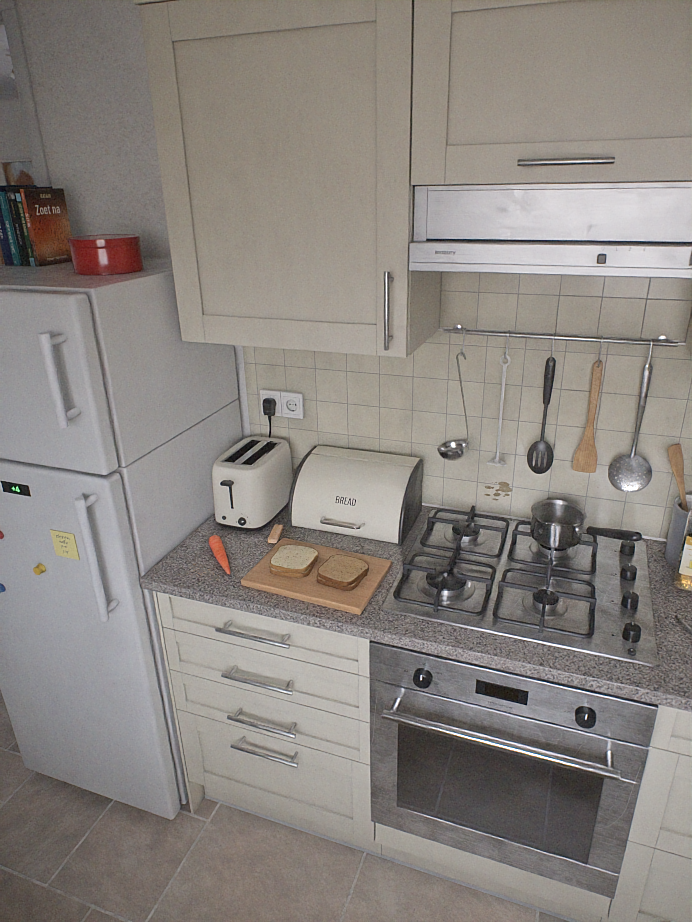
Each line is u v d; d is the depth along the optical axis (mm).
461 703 1410
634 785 1334
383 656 1435
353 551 1716
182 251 1540
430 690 1426
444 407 1808
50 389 1350
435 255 1333
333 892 1789
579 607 1467
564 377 1661
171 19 1338
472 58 1186
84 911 1754
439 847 1678
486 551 1692
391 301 1410
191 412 1770
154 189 1865
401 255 1364
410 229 1356
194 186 1473
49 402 1448
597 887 1484
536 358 1667
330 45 1260
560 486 1780
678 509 1571
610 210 1224
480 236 1322
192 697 1804
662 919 1510
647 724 1266
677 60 1084
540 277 1587
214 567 1657
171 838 1945
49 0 1754
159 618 1709
